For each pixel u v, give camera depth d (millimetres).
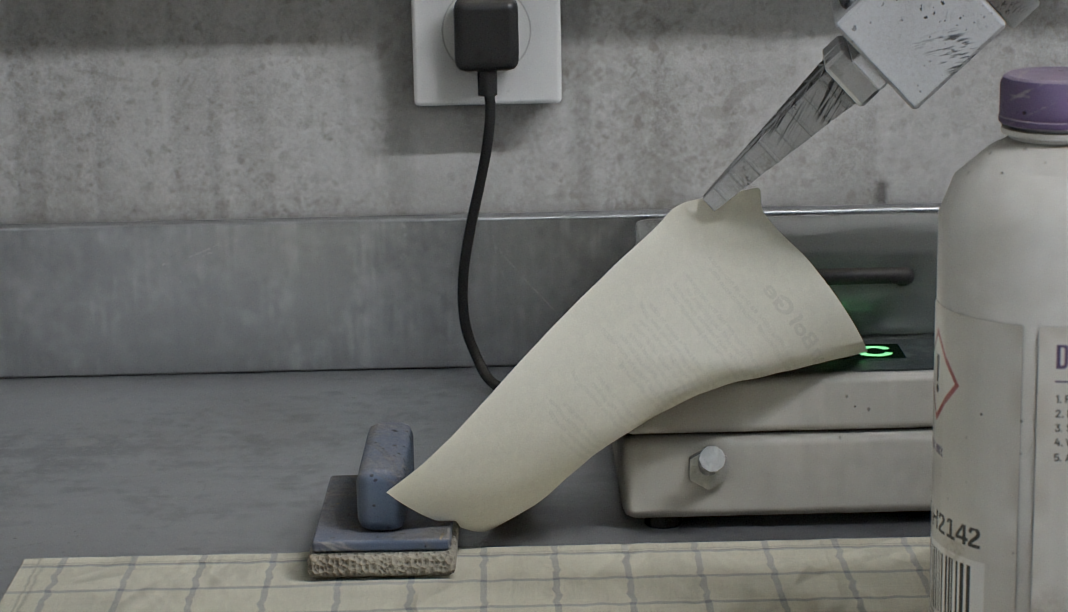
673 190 1409
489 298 1408
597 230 1400
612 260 1404
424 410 1334
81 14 1379
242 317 1409
